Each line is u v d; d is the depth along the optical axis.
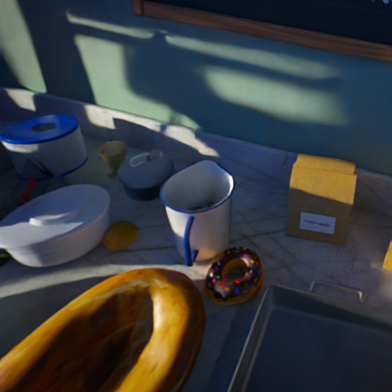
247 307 0.553
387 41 0.602
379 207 0.764
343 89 0.677
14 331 0.526
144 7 0.677
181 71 0.751
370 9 0.585
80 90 0.849
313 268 0.631
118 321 0.498
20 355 0.467
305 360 0.494
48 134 0.726
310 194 0.634
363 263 0.652
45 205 0.570
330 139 0.736
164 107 0.807
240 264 0.596
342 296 0.589
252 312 0.547
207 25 0.661
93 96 0.847
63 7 0.751
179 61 0.741
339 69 0.661
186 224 0.539
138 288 0.516
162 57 0.747
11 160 0.667
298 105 0.718
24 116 0.909
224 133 0.798
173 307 0.499
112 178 0.770
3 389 0.450
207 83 0.748
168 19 0.676
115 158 0.745
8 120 0.926
